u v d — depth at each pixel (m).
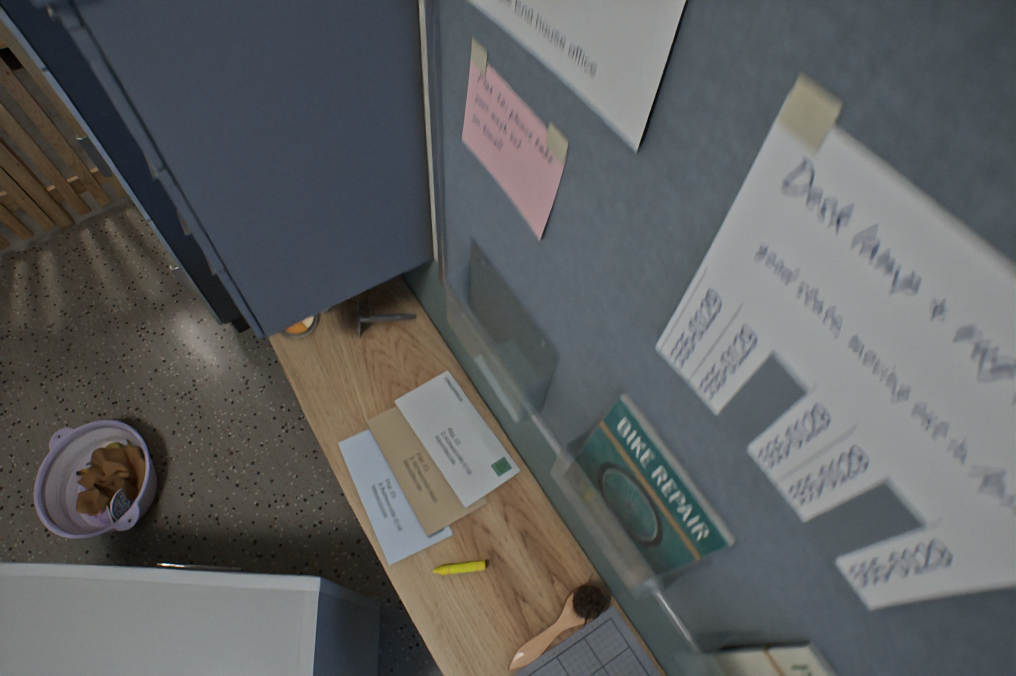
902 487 0.249
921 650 0.284
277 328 0.758
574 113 0.349
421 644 1.555
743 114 0.238
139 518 1.666
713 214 0.286
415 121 0.604
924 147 0.177
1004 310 0.177
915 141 0.178
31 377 1.876
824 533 0.312
